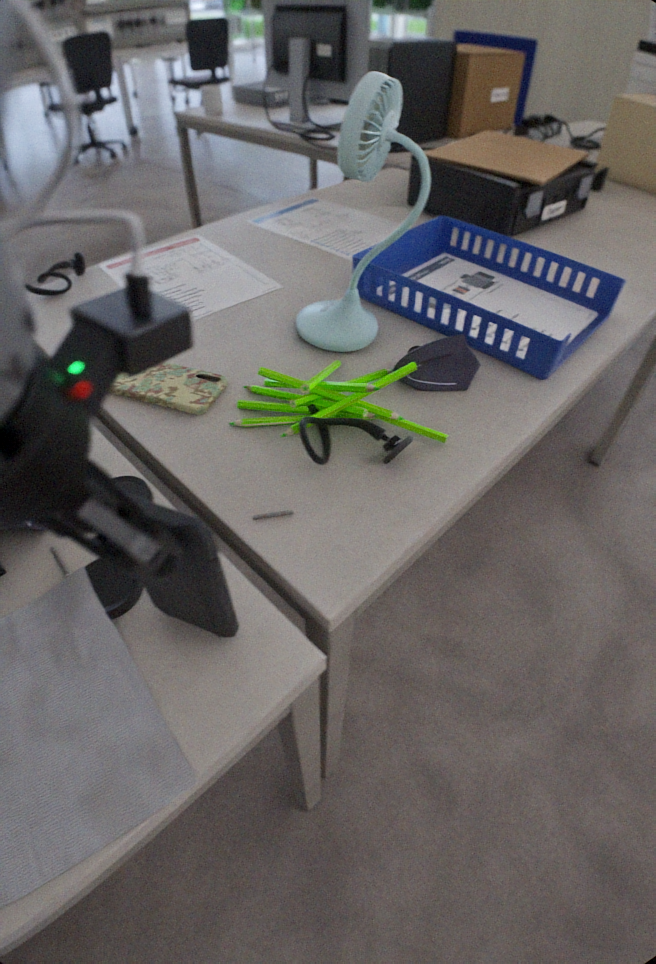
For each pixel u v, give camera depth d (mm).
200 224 2245
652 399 1815
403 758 1009
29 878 286
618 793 945
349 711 1076
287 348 694
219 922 808
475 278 825
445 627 1209
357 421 532
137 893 834
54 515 229
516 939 780
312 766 659
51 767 336
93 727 357
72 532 238
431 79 1338
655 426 1711
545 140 1590
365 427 530
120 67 4228
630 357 2003
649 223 1072
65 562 457
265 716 369
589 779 968
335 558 461
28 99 7229
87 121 3968
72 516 212
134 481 511
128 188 3467
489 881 851
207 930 798
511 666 1141
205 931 797
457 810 940
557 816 923
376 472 535
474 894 838
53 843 302
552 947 764
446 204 993
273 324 737
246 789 968
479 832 911
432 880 857
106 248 2723
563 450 1625
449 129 1527
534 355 630
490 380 646
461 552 1356
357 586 442
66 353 220
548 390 633
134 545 216
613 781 962
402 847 897
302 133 1513
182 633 411
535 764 994
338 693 610
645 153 1190
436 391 630
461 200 962
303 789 737
